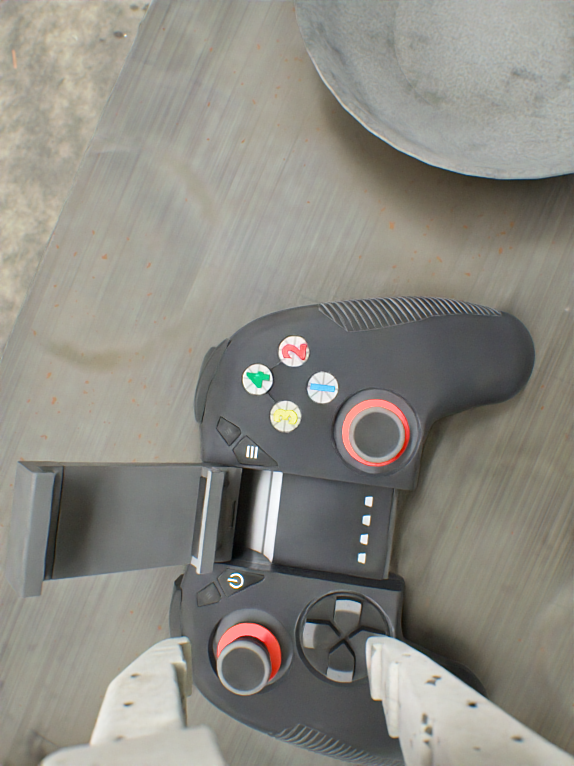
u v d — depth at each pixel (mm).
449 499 216
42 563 142
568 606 210
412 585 217
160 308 231
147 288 232
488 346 185
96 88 1193
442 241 218
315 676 182
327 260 223
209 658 187
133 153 234
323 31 197
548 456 212
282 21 228
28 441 236
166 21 233
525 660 211
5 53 1220
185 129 231
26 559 140
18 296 1202
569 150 194
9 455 237
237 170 228
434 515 216
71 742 231
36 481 140
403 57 219
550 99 212
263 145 227
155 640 228
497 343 186
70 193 236
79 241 235
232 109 229
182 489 178
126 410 231
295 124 226
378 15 216
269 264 226
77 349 234
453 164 180
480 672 213
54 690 232
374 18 215
